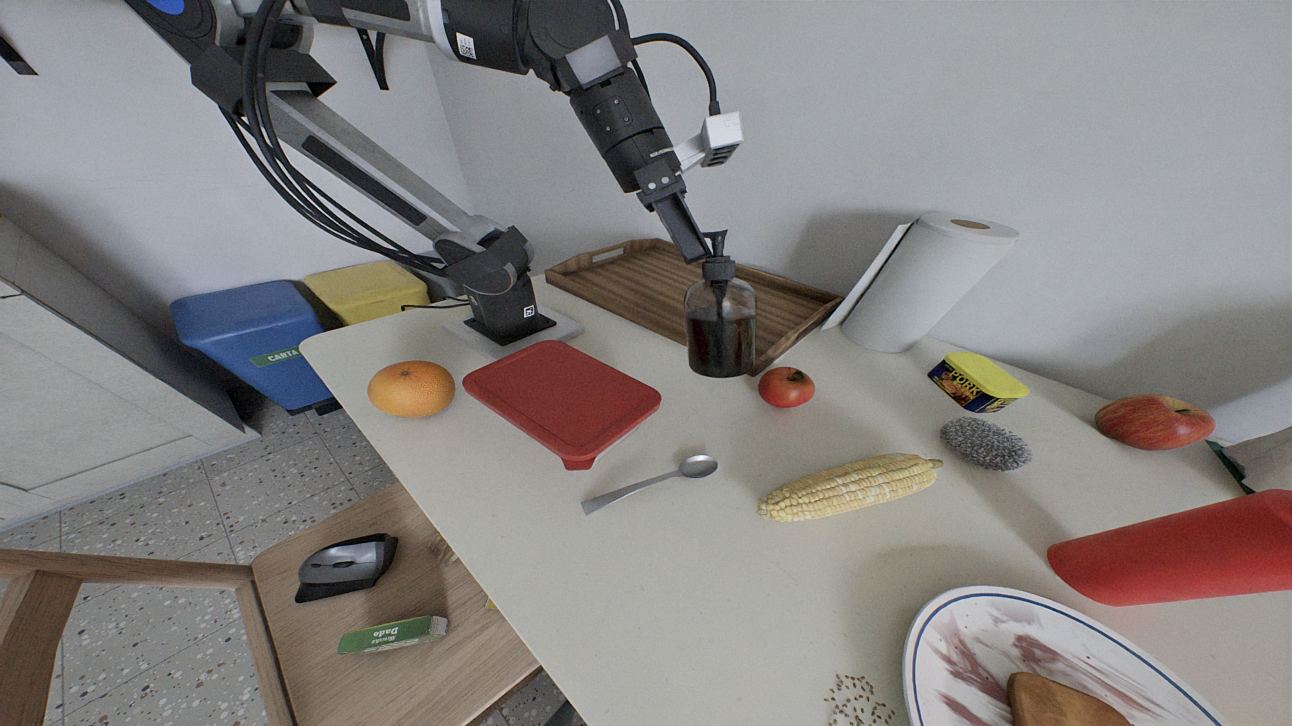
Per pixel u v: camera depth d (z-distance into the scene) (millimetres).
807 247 677
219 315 978
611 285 667
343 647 393
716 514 331
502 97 978
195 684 686
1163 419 401
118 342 802
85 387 773
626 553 299
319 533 544
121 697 666
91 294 865
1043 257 483
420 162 1239
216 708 664
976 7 405
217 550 871
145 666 701
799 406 453
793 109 569
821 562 304
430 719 398
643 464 369
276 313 1004
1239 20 319
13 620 305
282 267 1172
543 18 253
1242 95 337
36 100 741
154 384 839
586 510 323
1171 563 246
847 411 452
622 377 383
